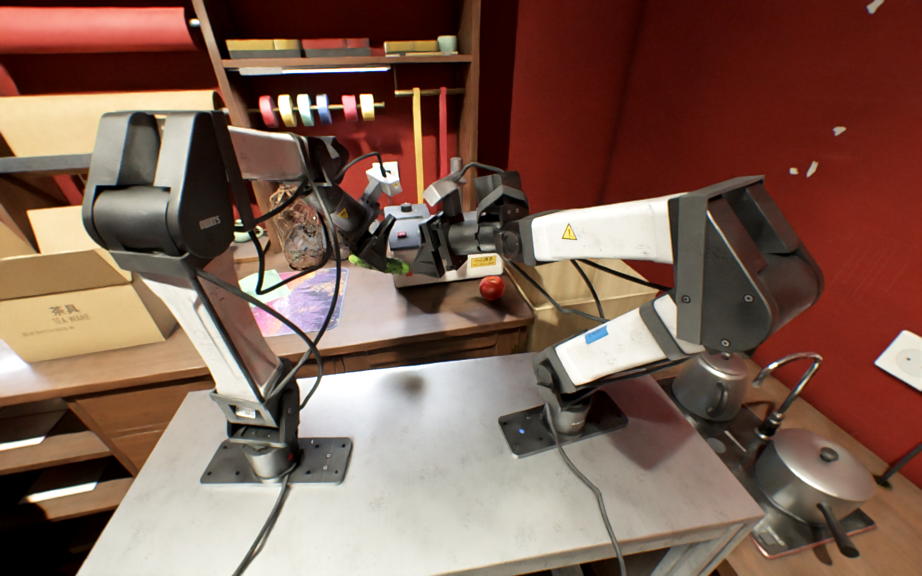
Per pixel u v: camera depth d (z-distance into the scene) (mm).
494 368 666
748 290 246
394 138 1200
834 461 585
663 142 1134
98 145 295
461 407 592
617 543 418
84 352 742
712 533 459
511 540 427
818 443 615
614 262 1226
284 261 1075
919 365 630
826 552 572
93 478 939
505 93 1196
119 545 431
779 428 762
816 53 723
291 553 420
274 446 457
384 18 1023
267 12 964
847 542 505
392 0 1005
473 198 1159
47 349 718
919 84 594
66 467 967
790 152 791
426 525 443
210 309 316
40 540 1087
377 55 1067
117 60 954
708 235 257
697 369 764
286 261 1014
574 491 474
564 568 1027
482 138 1259
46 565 1095
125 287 694
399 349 802
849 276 717
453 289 924
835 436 744
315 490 482
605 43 1177
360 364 802
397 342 774
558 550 417
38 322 687
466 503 464
